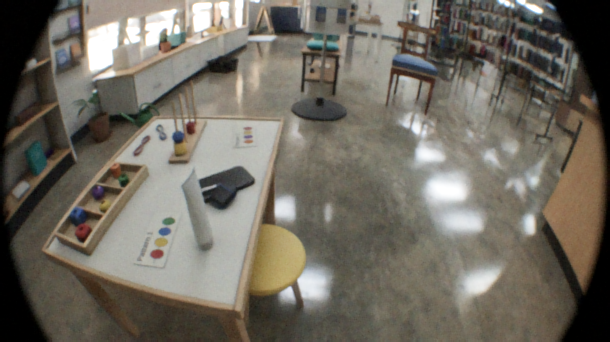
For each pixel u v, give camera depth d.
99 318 0.719
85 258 0.412
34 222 1.003
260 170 0.700
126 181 0.576
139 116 1.831
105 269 0.405
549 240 1.138
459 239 1.198
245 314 0.778
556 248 1.054
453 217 1.329
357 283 1.004
